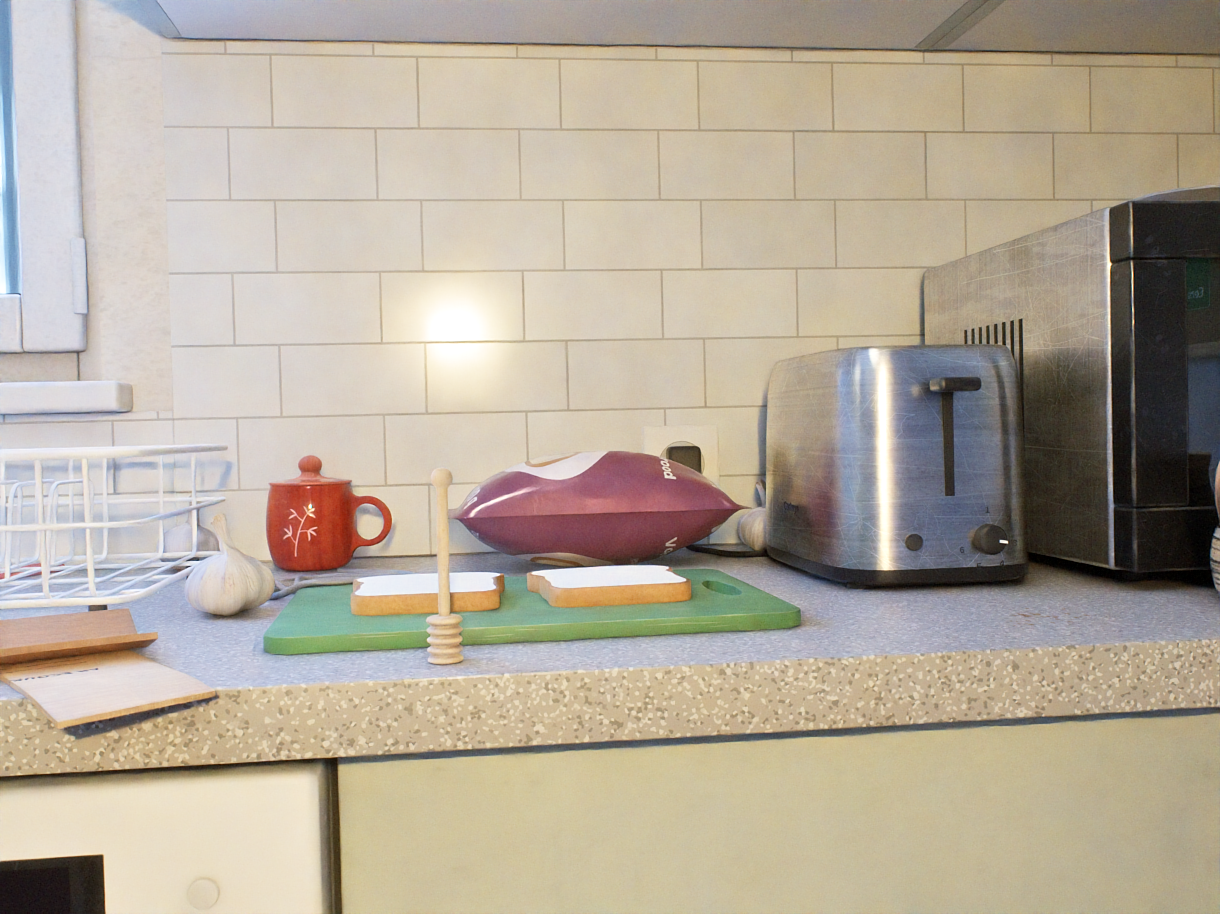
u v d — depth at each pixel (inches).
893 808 27.22
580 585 31.08
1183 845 28.13
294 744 23.98
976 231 50.92
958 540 35.10
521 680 24.53
